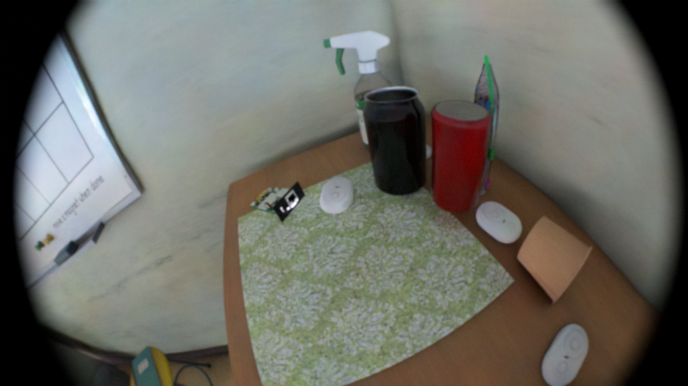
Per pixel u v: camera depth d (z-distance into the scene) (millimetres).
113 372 506
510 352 117
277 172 381
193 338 771
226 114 371
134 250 423
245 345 169
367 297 188
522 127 228
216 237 519
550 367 84
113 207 321
